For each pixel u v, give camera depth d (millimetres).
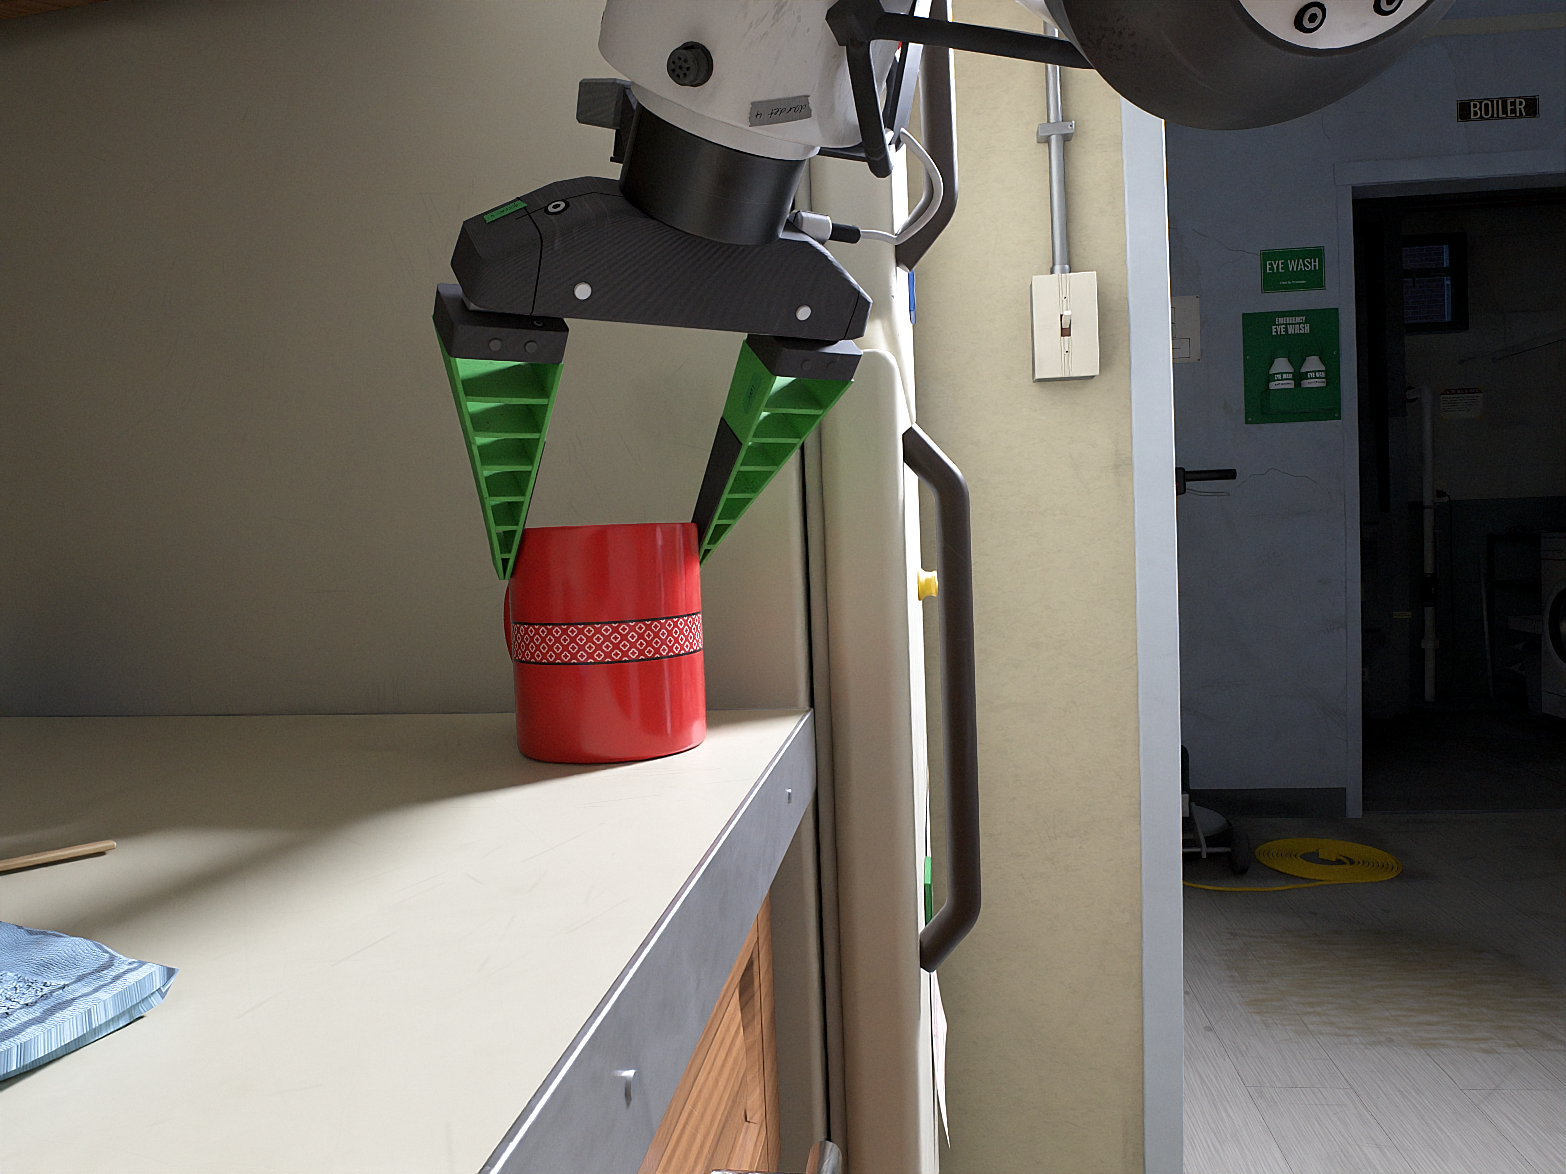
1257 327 3213
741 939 308
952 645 554
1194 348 3251
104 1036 180
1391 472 4748
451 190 551
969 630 555
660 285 332
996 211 1167
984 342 1178
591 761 393
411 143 553
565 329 334
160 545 590
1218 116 232
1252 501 3251
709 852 276
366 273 561
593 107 367
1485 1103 1629
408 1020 184
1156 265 1133
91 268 588
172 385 583
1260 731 3285
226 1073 166
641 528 394
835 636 535
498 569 400
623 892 249
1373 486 4774
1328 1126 1598
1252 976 2153
